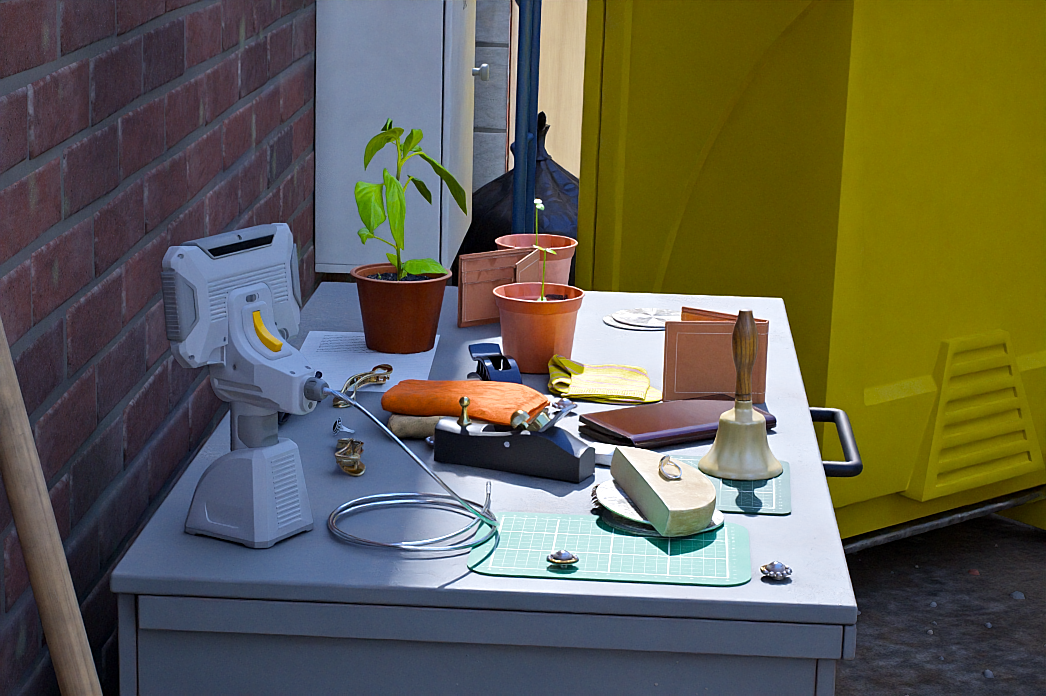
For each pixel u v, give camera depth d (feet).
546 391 8.400
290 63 11.205
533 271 9.423
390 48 11.941
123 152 7.721
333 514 6.840
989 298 12.743
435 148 12.044
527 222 15.611
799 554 6.630
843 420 8.362
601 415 7.840
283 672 6.396
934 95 12.073
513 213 14.453
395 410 7.776
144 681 6.426
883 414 12.236
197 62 8.943
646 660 6.326
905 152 12.015
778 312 9.818
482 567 6.426
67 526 7.141
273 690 6.410
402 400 7.756
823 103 11.653
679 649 6.272
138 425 8.102
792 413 8.179
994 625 12.475
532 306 8.543
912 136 12.025
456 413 7.715
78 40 7.067
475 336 9.237
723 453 7.361
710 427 7.786
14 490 4.898
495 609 6.290
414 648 6.358
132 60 7.810
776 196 11.981
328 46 11.957
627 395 8.255
